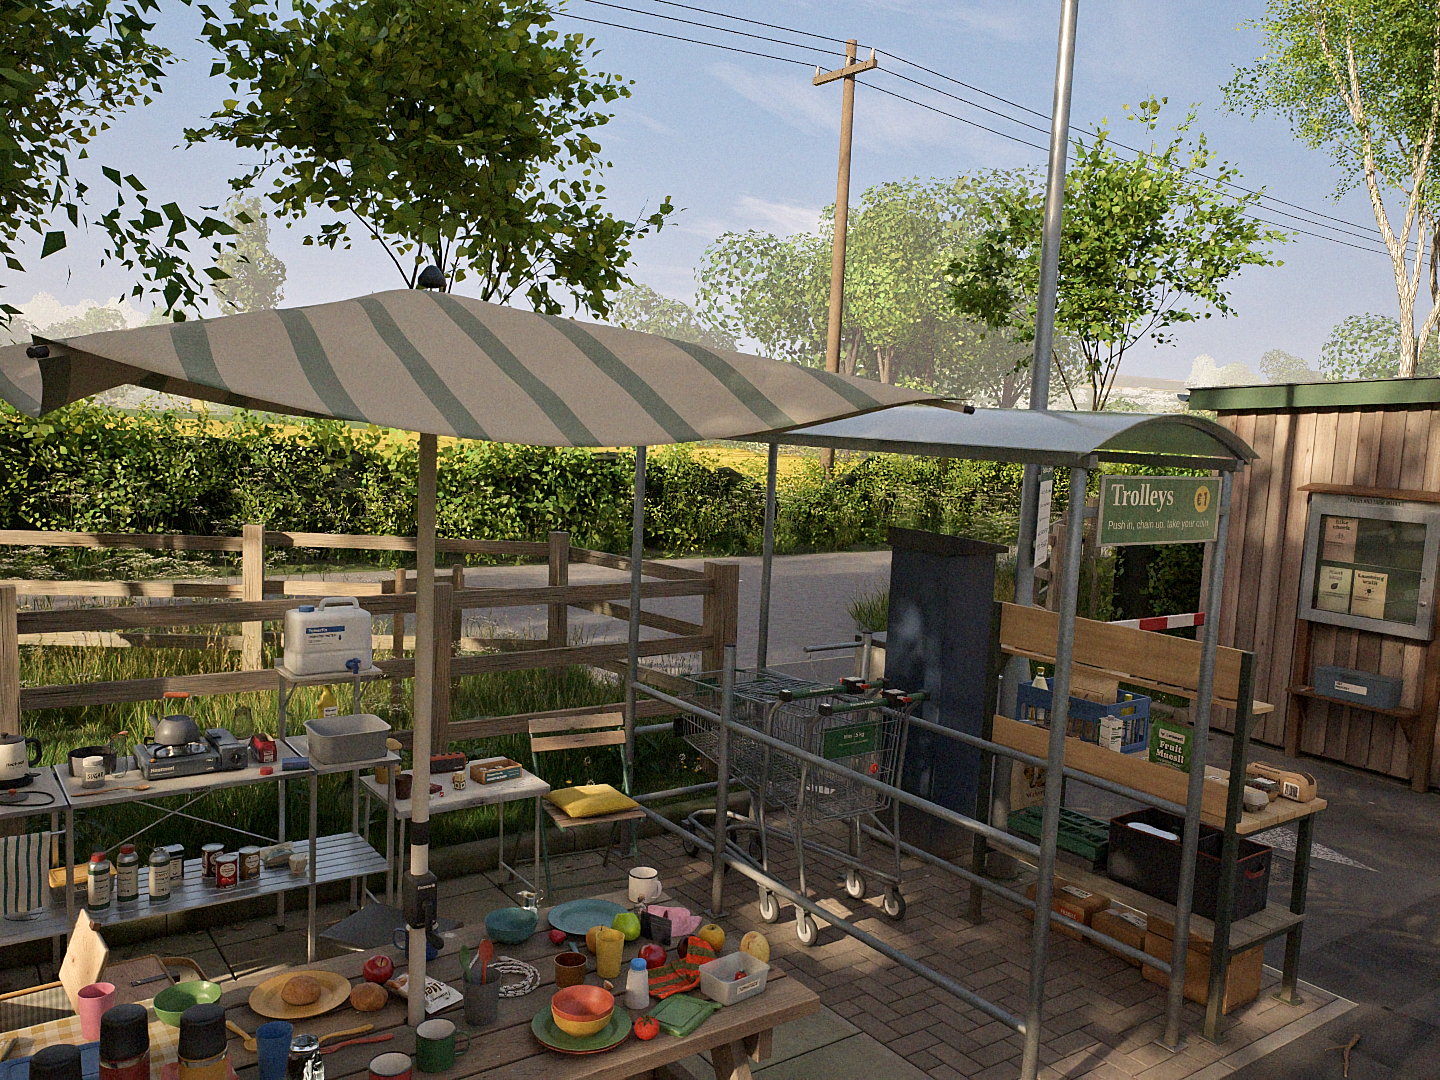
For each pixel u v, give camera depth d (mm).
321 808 5754
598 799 5028
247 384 1613
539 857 5367
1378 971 4854
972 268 12334
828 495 19599
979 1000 3860
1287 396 8023
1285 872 5931
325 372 1797
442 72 5940
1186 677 4304
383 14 6134
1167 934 4600
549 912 3257
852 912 5183
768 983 2951
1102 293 10476
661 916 3275
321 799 5555
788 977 2988
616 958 2932
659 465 17329
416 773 2612
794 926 5021
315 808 4329
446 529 15301
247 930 4723
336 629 4543
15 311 4597
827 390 2262
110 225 5086
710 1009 2783
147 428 13258
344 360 1866
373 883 5137
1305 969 4839
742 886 5411
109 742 4270
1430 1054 4208
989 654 5044
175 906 4099
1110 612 10047
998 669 5046
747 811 6361
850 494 19504
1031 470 5479
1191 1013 4425
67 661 7919
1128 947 4315
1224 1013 4422
